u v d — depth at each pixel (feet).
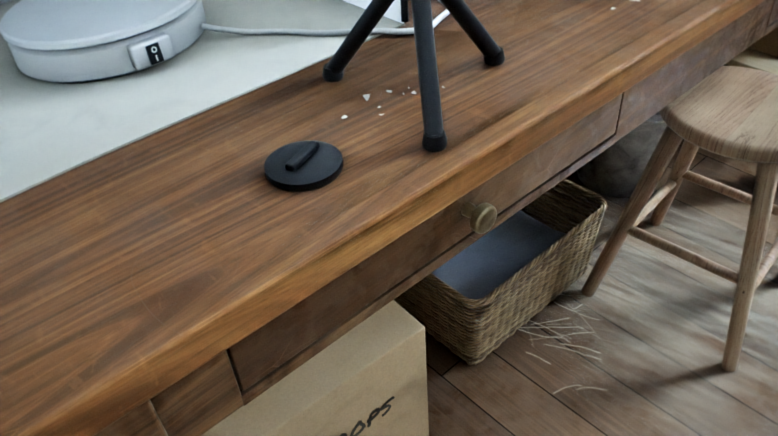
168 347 1.175
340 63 1.871
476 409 3.914
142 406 1.351
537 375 4.078
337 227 1.400
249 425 2.778
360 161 1.591
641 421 3.786
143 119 1.798
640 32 2.061
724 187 4.424
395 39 2.125
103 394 1.117
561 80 1.846
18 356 1.167
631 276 4.694
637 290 4.586
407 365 3.208
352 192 1.494
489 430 3.800
